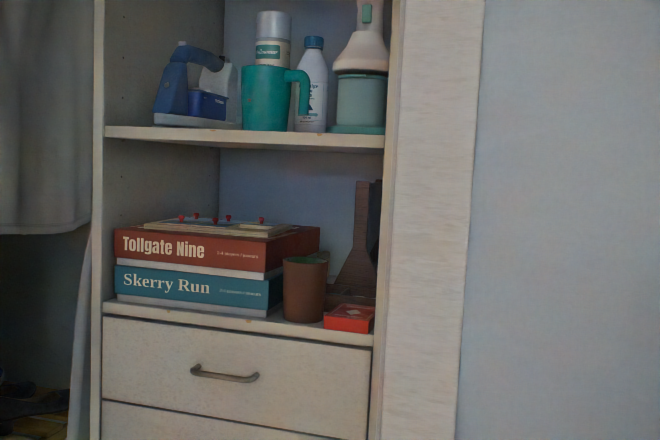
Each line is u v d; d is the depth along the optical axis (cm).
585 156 45.2
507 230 47.2
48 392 137.4
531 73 45.8
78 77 118.4
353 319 85.7
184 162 119.1
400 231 48.1
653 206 44.3
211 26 125.9
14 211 103.9
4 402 120.3
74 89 117.6
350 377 86.4
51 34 113.3
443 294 47.6
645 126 44.0
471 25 45.4
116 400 98.1
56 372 151.0
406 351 48.8
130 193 102.1
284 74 92.3
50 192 113.3
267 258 90.3
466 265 47.2
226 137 88.8
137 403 96.3
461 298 47.3
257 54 109.7
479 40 45.4
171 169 114.5
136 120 102.3
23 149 107.3
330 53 126.0
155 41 106.1
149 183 107.5
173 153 114.8
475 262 48.0
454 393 48.0
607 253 45.4
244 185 133.5
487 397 48.6
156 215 110.5
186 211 121.3
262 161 131.9
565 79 45.2
